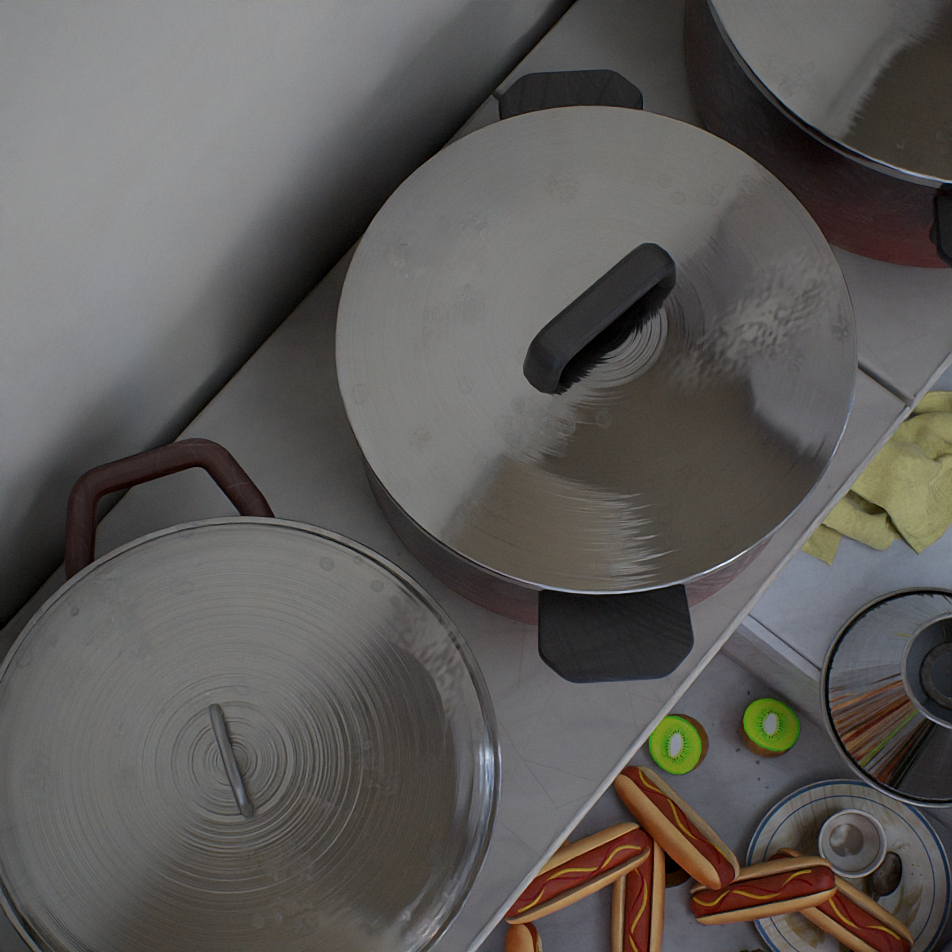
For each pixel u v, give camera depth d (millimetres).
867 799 2008
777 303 883
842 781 2012
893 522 1945
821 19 914
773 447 872
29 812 826
